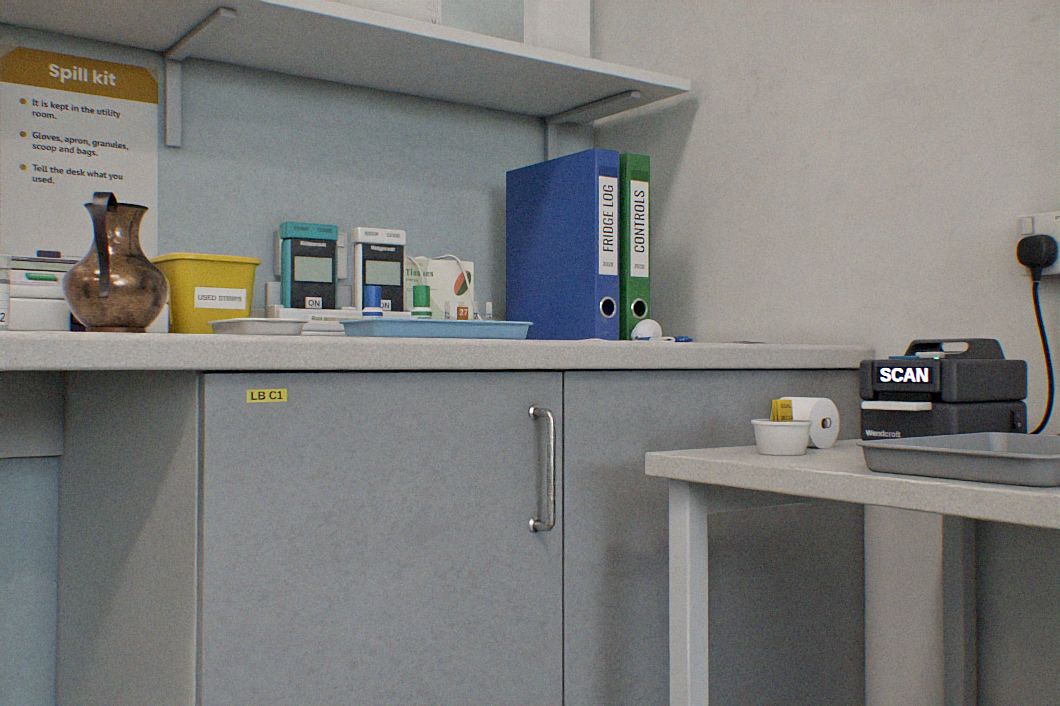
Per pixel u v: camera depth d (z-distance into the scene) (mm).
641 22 1942
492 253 1914
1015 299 1346
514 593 1173
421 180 1830
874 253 1520
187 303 1210
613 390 1259
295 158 1696
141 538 1137
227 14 1377
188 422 1009
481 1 1906
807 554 1458
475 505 1144
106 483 1263
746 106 1726
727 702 1364
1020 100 1344
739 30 1741
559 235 1701
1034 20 1331
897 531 1485
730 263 1752
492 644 1155
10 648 1450
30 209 1469
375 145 1779
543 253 1737
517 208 1800
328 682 1043
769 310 1681
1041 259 1259
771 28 1684
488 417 1155
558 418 1211
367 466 1070
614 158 1648
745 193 1726
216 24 1408
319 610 1038
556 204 1708
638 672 1277
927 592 1446
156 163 1568
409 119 1817
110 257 1006
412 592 1098
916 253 1464
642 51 1939
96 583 1298
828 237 1587
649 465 1093
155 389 1100
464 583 1135
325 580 1042
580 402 1230
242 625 993
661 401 1304
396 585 1087
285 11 1390
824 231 1594
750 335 1714
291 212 1691
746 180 1724
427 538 1109
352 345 1040
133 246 1026
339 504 1051
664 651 1302
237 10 1388
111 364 908
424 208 1832
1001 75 1365
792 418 1077
